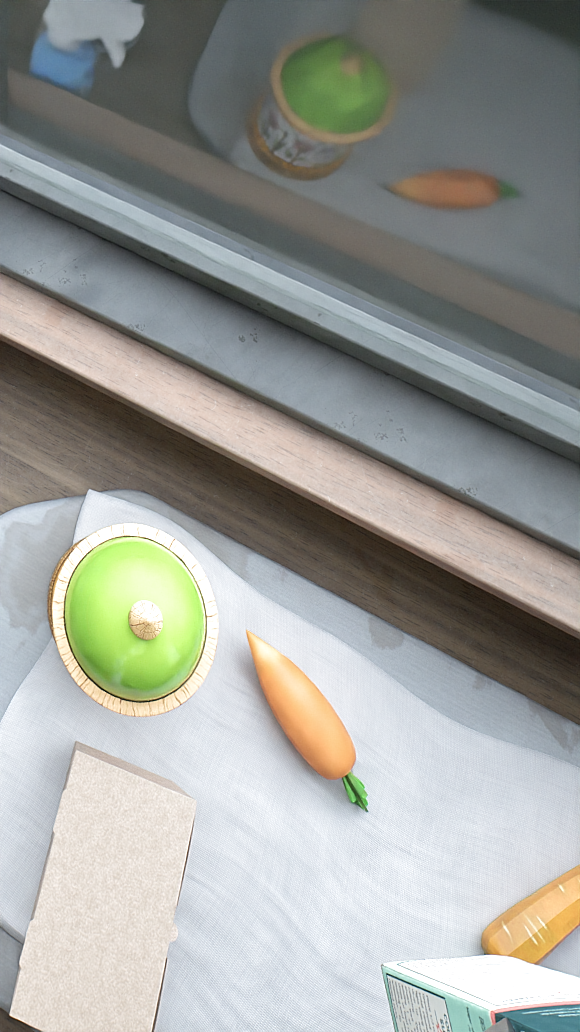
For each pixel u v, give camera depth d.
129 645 0.536
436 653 0.661
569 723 0.641
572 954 0.578
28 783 0.621
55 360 0.638
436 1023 0.419
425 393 0.608
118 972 0.530
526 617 0.699
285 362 0.618
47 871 0.552
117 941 0.537
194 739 0.633
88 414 0.773
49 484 0.745
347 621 0.670
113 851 0.556
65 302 0.652
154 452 0.758
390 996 0.458
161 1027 0.561
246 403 0.623
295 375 0.614
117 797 0.568
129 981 0.528
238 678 0.651
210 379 0.631
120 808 0.565
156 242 0.627
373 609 0.701
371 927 0.584
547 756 0.628
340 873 0.598
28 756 0.628
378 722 0.638
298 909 0.589
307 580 0.687
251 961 0.576
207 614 0.577
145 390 0.627
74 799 0.568
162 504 0.711
